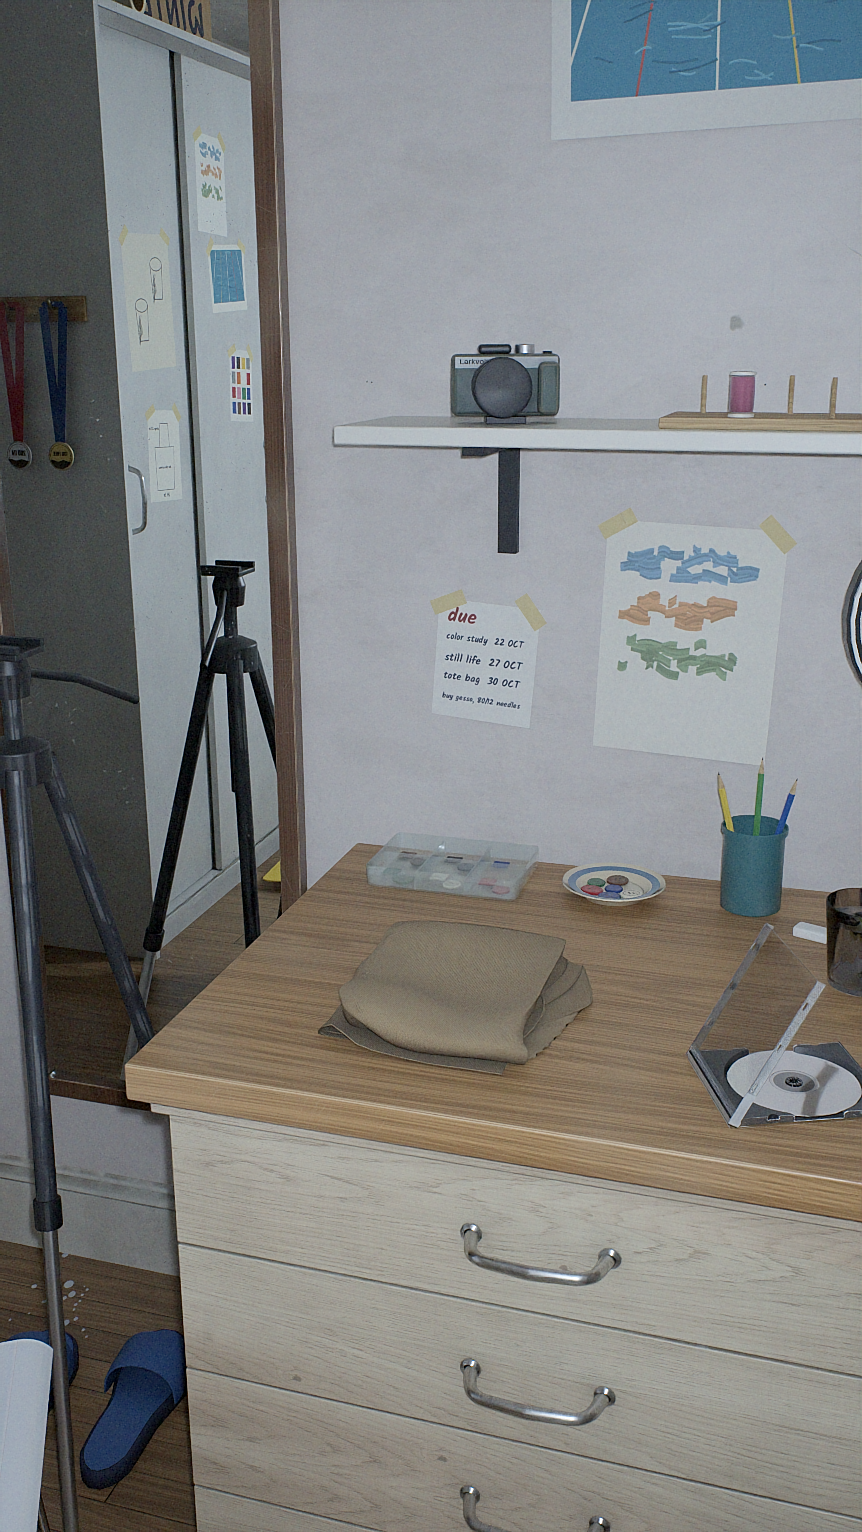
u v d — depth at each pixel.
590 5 1.544
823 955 1.548
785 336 1.582
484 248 1.652
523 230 1.634
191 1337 1.447
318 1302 1.385
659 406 1.644
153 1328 2.100
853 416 1.480
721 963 1.530
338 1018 1.398
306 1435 1.438
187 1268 1.423
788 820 1.736
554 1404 1.336
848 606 1.485
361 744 1.879
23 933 1.639
